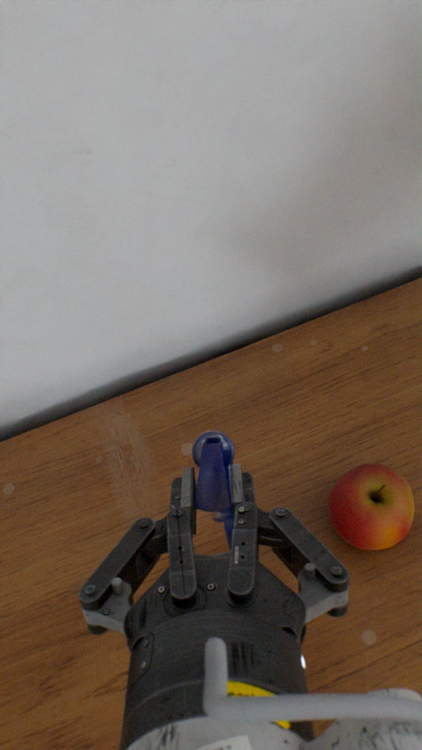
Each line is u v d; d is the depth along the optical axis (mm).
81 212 434
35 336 510
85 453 544
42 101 366
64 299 490
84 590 290
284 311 601
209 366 578
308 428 524
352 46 410
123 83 375
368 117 459
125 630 274
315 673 417
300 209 506
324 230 534
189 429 541
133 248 475
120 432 551
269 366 567
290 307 600
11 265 447
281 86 414
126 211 447
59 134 385
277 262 544
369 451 503
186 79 387
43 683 439
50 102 368
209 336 590
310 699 163
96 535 498
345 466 499
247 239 510
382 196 528
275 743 203
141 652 244
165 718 210
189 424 544
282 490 495
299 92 422
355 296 623
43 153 391
